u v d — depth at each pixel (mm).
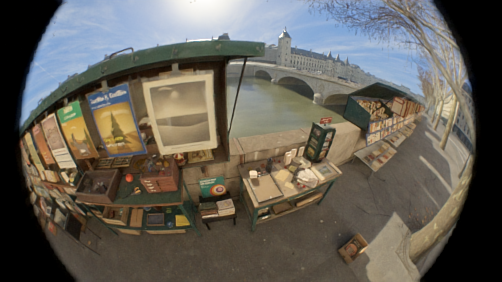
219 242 1407
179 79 393
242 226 1638
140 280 631
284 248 1340
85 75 247
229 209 1464
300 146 1896
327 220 1631
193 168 1514
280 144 1822
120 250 879
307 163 1644
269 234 1533
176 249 1215
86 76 252
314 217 1711
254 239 1471
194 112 464
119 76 785
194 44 376
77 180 776
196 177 1593
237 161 1662
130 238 1120
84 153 343
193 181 1609
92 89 733
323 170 1566
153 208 1405
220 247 1346
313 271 990
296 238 1451
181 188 1125
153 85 371
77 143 308
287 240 1439
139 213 1272
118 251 847
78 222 555
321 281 833
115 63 296
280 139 1927
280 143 1842
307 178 1425
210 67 1124
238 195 2014
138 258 911
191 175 1554
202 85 428
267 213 1605
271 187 1364
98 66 266
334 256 1106
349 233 1353
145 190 1028
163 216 1322
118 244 943
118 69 311
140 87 643
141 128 1484
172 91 404
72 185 676
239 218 1748
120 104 349
